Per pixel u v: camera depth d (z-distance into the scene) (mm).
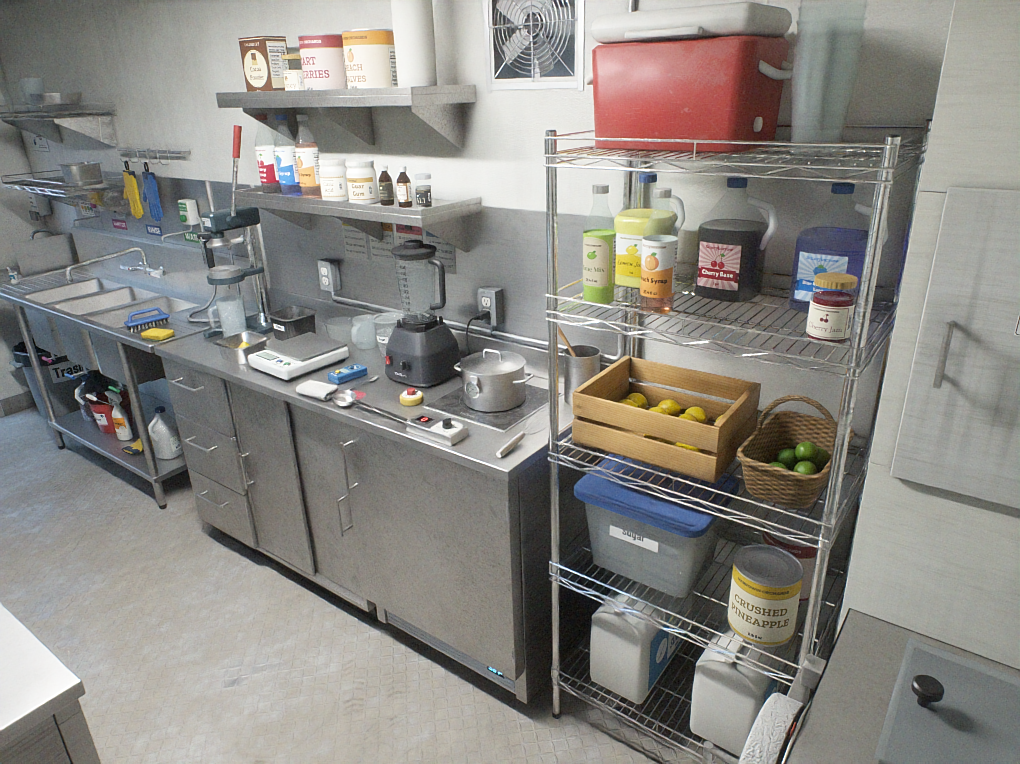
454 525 1988
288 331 2679
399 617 2421
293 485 2496
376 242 2591
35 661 1221
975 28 1027
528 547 1953
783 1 1562
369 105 2019
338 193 2344
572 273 2127
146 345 2750
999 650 1297
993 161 1066
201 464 2827
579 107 1938
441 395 2211
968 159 1083
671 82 1413
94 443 3556
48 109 3313
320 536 2544
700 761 1842
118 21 3123
